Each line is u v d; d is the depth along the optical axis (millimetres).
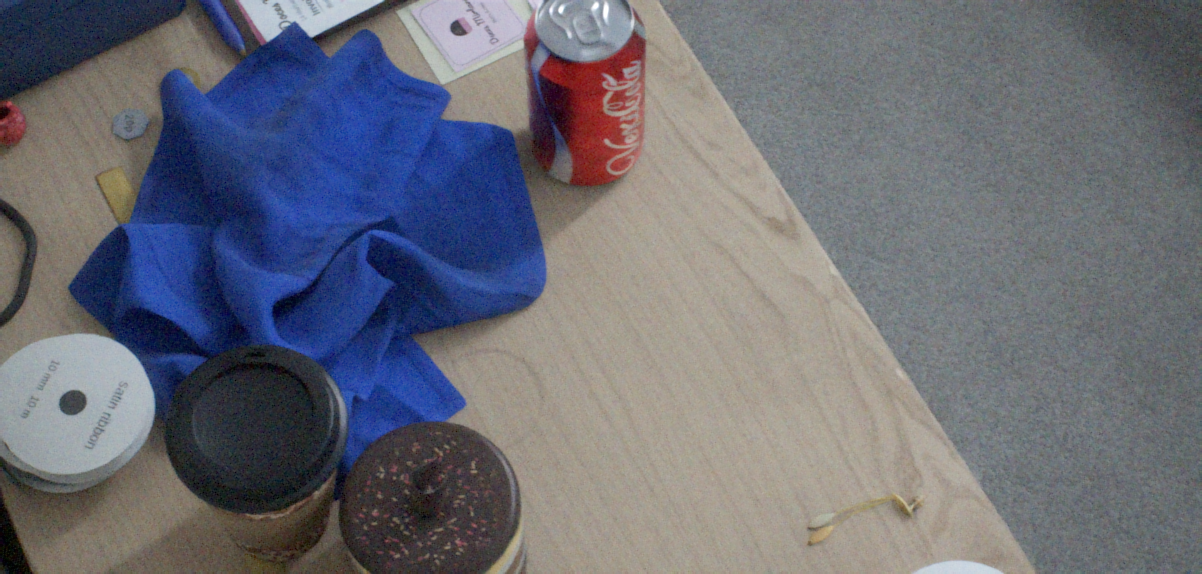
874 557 1059
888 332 2008
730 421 1094
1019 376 1985
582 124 1094
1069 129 2111
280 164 1127
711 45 2161
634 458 1085
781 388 1102
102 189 1162
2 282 1136
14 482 1069
